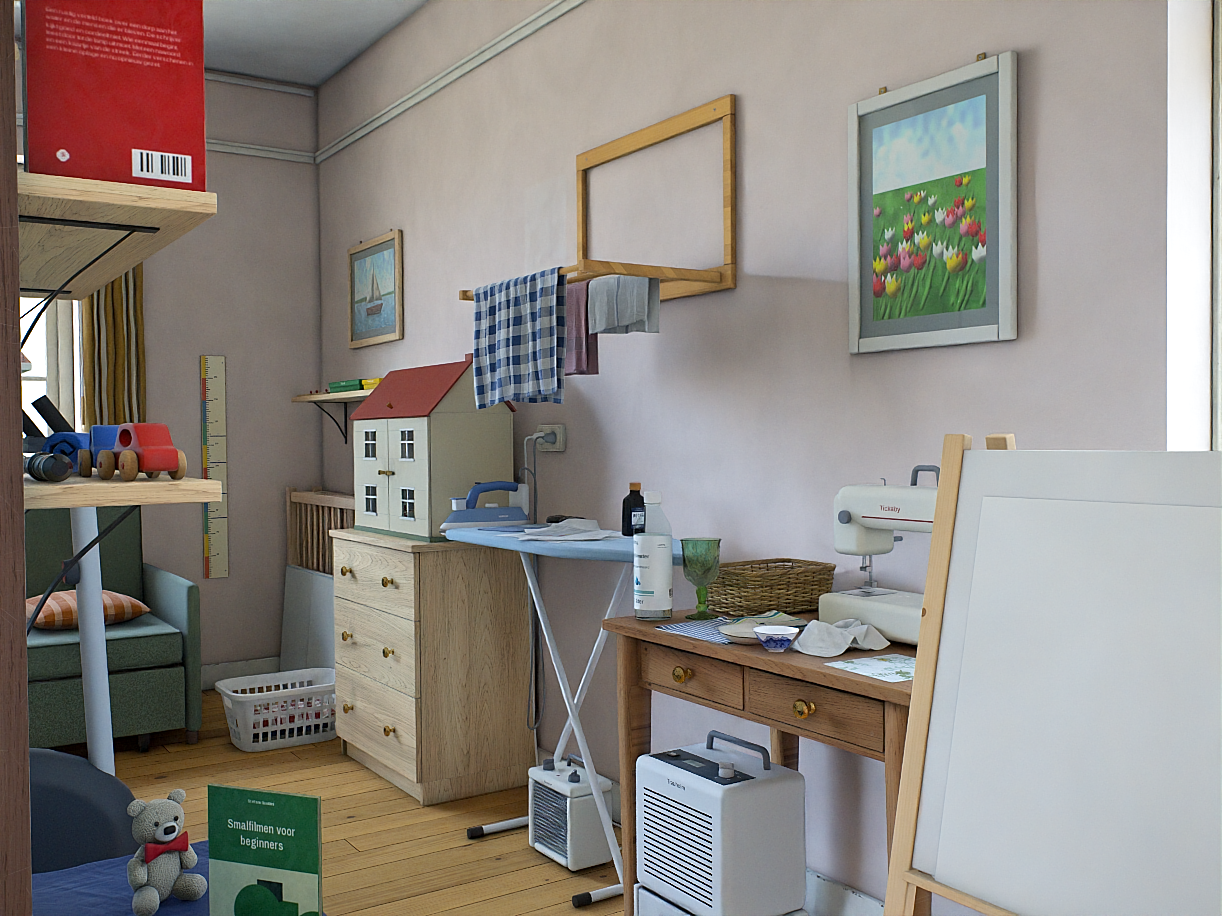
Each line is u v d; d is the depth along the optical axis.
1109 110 1.965
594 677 3.388
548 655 3.613
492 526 3.330
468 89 4.005
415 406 3.575
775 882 2.133
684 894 2.172
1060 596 1.369
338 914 2.656
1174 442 1.903
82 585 2.262
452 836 3.169
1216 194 1.950
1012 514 1.446
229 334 5.101
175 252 4.966
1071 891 1.292
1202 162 1.939
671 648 2.220
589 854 2.903
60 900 1.671
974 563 1.481
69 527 4.503
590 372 3.008
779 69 2.661
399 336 4.510
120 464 1.195
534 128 3.623
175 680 4.070
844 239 2.497
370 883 2.840
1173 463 1.283
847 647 1.991
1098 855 1.273
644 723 2.335
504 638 3.581
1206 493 1.246
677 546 2.681
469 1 3.985
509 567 3.588
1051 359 2.070
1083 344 2.015
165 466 1.193
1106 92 1.969
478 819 3.308
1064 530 1.380
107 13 1.138
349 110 4.967
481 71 3.919
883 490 2.083
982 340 2.170
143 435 1.198
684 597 3.009
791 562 2.580
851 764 2.510
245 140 5.128
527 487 3.427
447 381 3.537
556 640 3.570
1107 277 1.974
